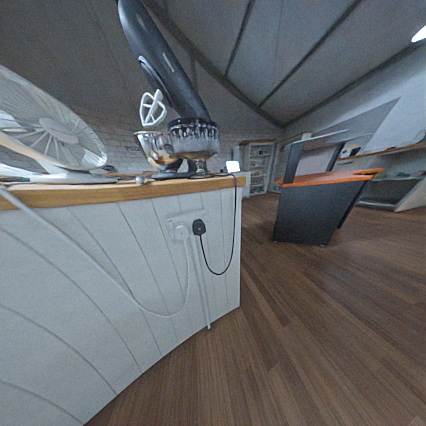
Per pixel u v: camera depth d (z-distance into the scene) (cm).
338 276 93.1
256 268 100.4
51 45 209.2
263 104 302.5
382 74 228.9
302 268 98.8
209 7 202.0
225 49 232.4
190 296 53.5
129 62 228.2
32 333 35.4
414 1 184.2
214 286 57.6
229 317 70.5
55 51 210.8
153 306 47.2
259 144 318.6
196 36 231.9
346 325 69.3
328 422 50.2
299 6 183.9
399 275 97.2
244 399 51.8
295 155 93.1
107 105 233.7
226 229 45.9
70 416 50.6
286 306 74.5
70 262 31.3
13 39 203.5
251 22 200.8
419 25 199.5
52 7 203.9
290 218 116.5
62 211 27.1
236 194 37.8
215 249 48.0
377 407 53.6
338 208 104.9
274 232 127.3
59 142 39.3
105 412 55.3
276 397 52.1
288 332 65.0
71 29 209.5
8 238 26.9
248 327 66.5
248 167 333.8
